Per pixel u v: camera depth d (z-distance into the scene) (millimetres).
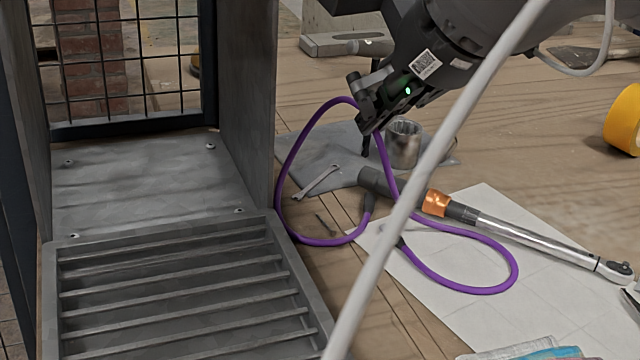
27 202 785
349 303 135
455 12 405
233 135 742
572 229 688
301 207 691
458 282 598
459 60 449
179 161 751
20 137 506
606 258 647
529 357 503
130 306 514
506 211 708
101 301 540
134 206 666
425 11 447
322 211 687
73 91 2098
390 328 542
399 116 902
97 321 520
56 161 733
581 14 376
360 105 510
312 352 482
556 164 813
